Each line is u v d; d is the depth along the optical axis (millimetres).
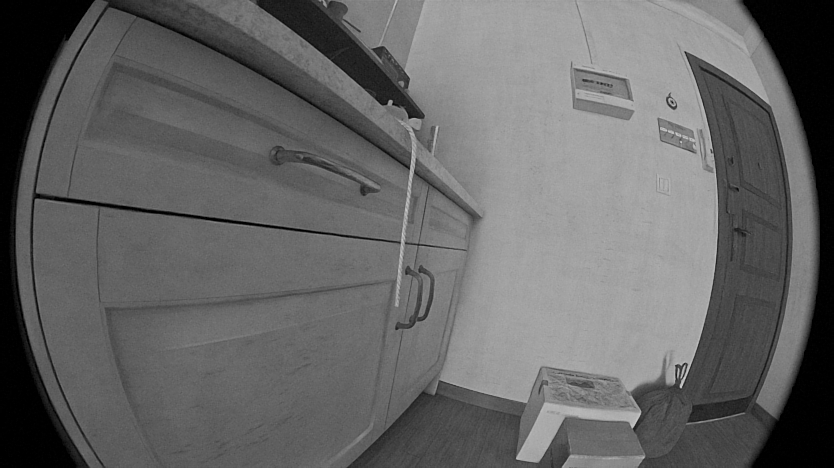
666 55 659
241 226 209
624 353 799
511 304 1039
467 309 1115
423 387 895
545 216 1002
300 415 306
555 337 947
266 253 242
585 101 853
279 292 265
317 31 591
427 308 622
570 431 526
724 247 560
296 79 203
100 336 72
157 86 99
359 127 326
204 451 147
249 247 221
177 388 139
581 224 935
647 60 733
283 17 500
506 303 1048
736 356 419
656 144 767
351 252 381
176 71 105
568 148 964
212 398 176
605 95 796
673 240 732
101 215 78
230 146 181
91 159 60
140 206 111
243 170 206
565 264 956
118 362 86
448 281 918
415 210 567
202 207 167
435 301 814
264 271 242
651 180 789
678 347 663
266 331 251
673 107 687
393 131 349
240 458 193
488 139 1117
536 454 632
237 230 205
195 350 165
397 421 865
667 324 713
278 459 255
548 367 944
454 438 792
